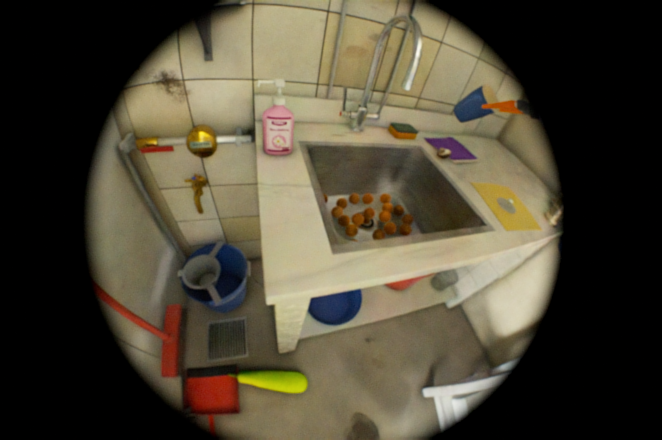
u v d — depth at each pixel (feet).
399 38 1.881
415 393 3.111
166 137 2.080
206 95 1.896
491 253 1.459
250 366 3.057
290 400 2.845
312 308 3.397
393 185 2.690
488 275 3.323
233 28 1.535
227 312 3.526
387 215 2.321
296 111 2.196
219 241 3.401
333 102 2.213
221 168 2.559
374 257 1.273
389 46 1.929
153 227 2.619
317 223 1.376
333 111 2.292
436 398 2.765
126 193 2.032
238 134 2.135
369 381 3.170
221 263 3.719
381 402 2.980
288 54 1.813
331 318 3.340
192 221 3.098
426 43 1.952
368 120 2.474
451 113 2.714
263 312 3.638
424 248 1.385
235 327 3.387
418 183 2.415
